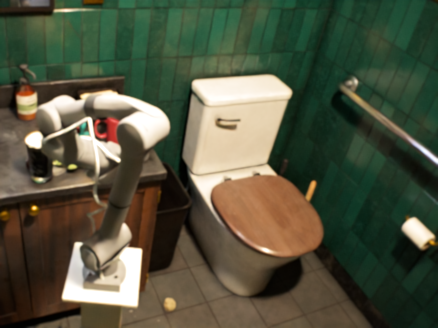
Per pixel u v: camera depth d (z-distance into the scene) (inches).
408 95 62.70
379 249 71.52
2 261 55.38
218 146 74.36
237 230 65.48
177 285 77.66
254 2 68.45
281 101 73.45
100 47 63.35
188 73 71.94
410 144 59.68
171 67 70.01
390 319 70.69
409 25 60.84
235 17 68.82
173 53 68.59
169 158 81.84
